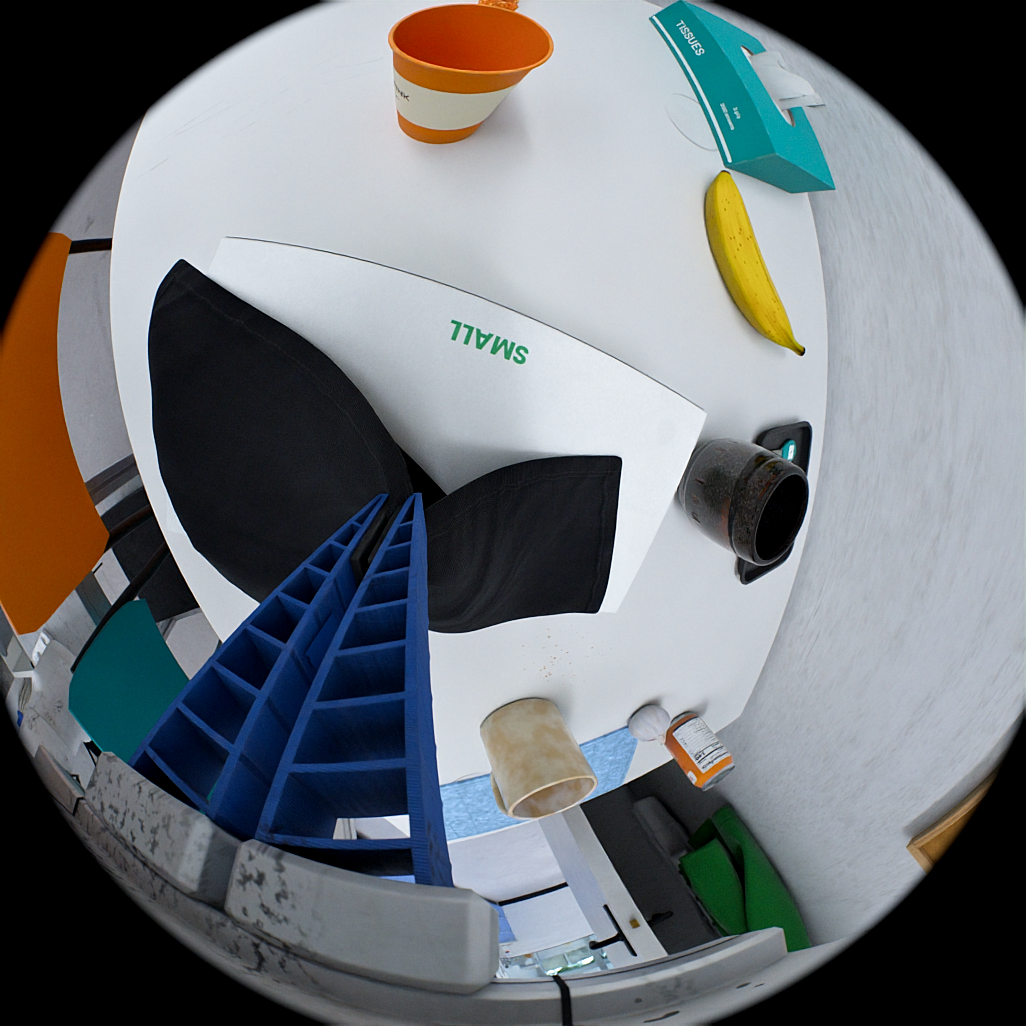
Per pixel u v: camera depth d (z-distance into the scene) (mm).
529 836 2292
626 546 197
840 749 347
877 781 253
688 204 195
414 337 127
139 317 117
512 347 139
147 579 307
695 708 472
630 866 979
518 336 138
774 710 510
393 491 92
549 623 298
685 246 209
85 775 526
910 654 248
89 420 535
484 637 283
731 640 421
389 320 121
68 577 165
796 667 458
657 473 185
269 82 69
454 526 120
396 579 67
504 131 145
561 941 2969
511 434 153
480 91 86
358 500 118
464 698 304
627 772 497
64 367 415
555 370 148
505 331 136
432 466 148
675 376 247
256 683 51
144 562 558
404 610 60
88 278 348
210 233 118
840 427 327
